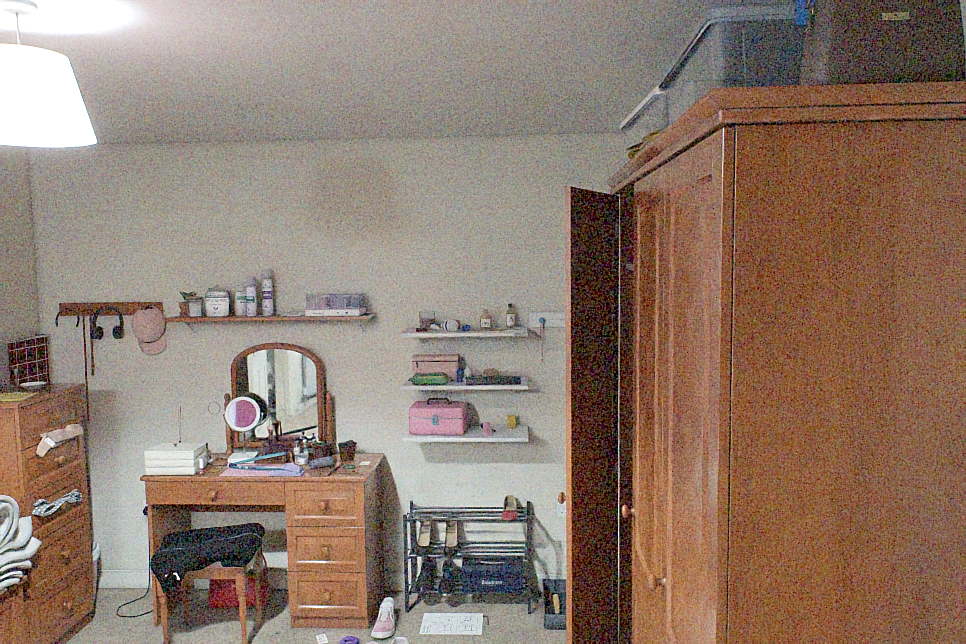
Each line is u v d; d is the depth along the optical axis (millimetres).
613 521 2679
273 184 3945
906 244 1187
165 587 3390
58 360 4096
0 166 3789
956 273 1186
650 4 1848
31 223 4021
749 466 1232
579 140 3838
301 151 3921
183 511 4023
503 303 3935
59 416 3456
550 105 3098
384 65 2406
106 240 4021
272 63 2363
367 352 3999
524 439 3720
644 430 2010
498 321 3945
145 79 2555
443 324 3768
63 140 1951
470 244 3917
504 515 3778
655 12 1910
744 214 1196
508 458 4009
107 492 4150
